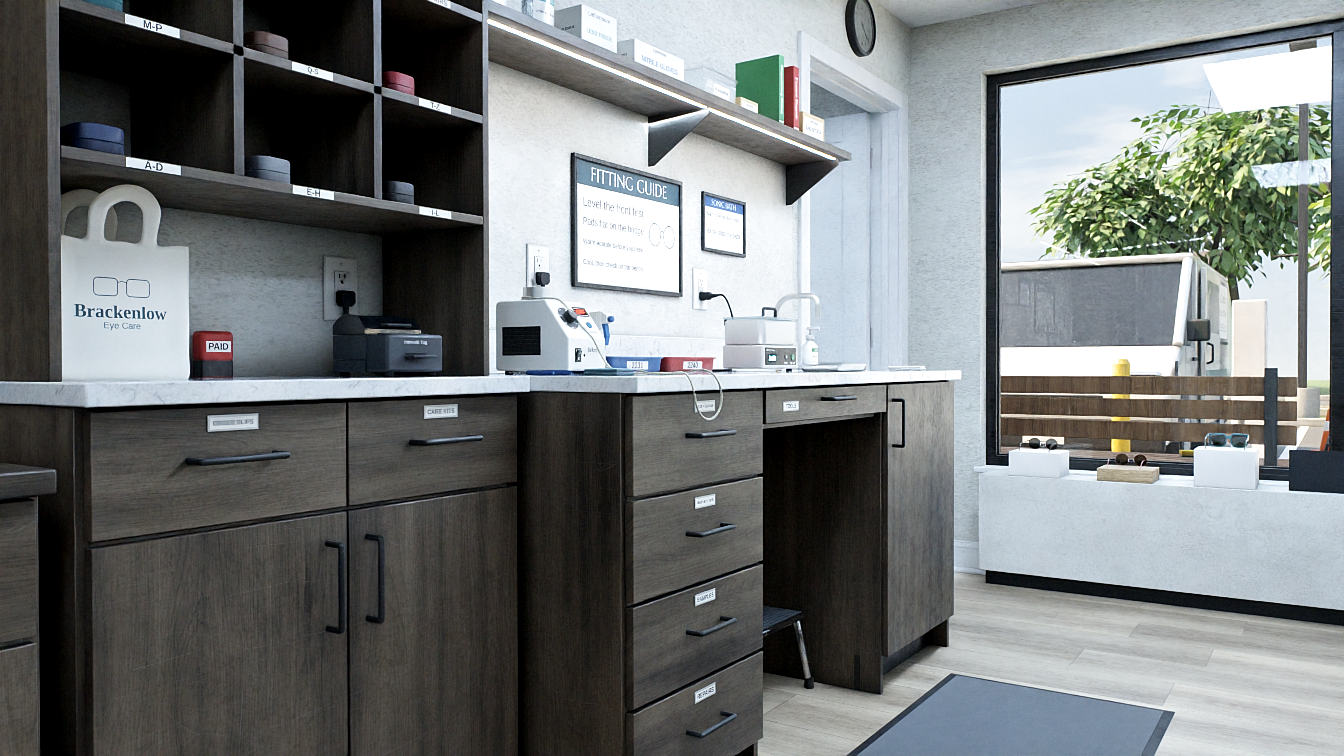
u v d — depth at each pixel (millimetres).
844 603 2839
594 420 1811
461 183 1914
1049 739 2436
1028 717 2588
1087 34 4130
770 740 2446
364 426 1560
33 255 1273
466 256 1909
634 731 1784
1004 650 3210
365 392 1537
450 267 1934
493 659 1800
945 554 3173
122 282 1441
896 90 4368
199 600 1337
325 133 1742
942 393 3142
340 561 1482
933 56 4494
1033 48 4251
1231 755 2347
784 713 2635
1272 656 3138
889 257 4463
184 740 1320
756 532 2151
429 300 1967
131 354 1452
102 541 1254
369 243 2018
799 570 2918
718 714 2024
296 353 1878
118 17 1322
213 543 1353
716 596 2015
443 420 1697
